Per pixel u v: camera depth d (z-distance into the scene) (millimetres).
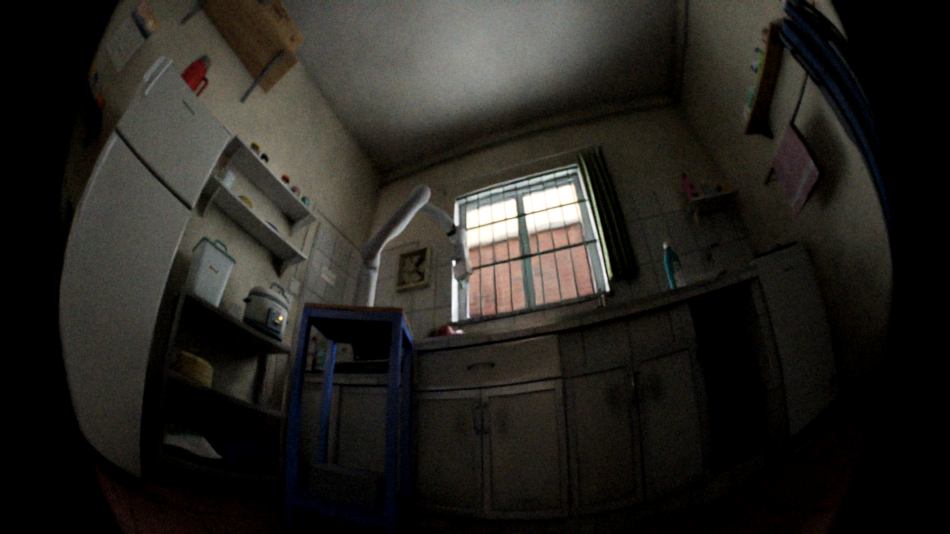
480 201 2496
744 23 779
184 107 582
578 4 1626
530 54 2017
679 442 763
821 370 505
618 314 1045
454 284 2146
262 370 1306
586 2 1602
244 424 1111
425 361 1285
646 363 941
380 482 846
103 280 265
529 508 875
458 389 1189
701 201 1510
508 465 977
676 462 737
